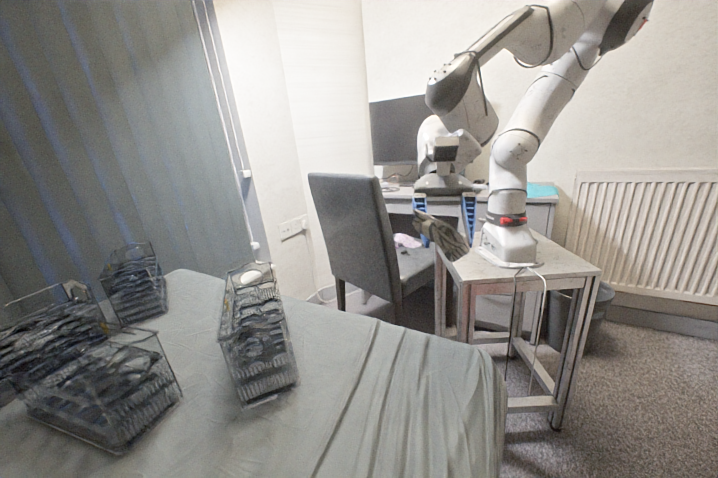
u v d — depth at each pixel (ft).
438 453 1.247
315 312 2.353
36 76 2.626
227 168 4.362
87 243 3.042
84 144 2.969
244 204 4.904
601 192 4.281
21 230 2.658
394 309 3.896
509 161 2.498
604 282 4.252
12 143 2.522
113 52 3.079
